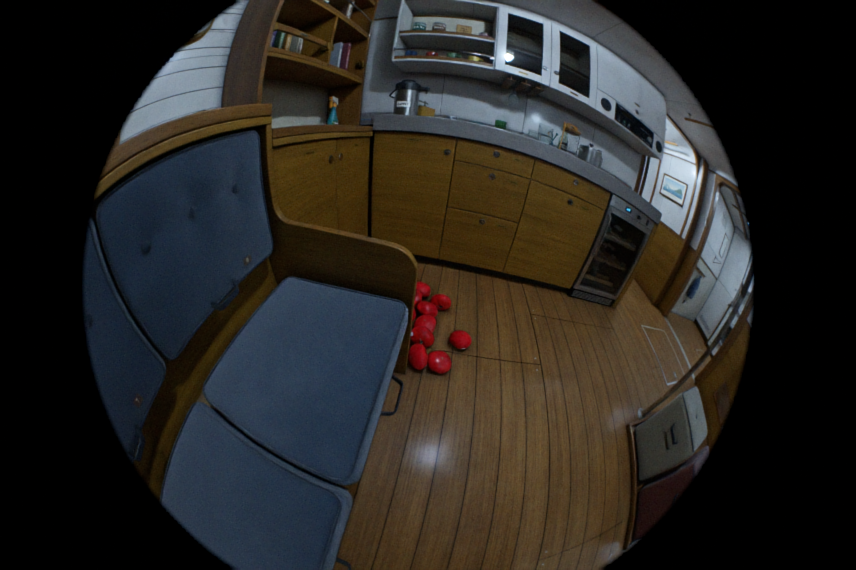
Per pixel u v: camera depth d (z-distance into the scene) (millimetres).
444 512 418
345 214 1002
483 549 274
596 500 309
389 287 585
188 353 295
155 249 163
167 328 202
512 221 1184
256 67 233
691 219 750
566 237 1137
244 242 422
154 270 166
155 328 169
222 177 289
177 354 226
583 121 935
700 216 615
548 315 1213
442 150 1012
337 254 551
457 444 632
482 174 1050
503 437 648
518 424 688
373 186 1206
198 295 294
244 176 358
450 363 864
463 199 1162
